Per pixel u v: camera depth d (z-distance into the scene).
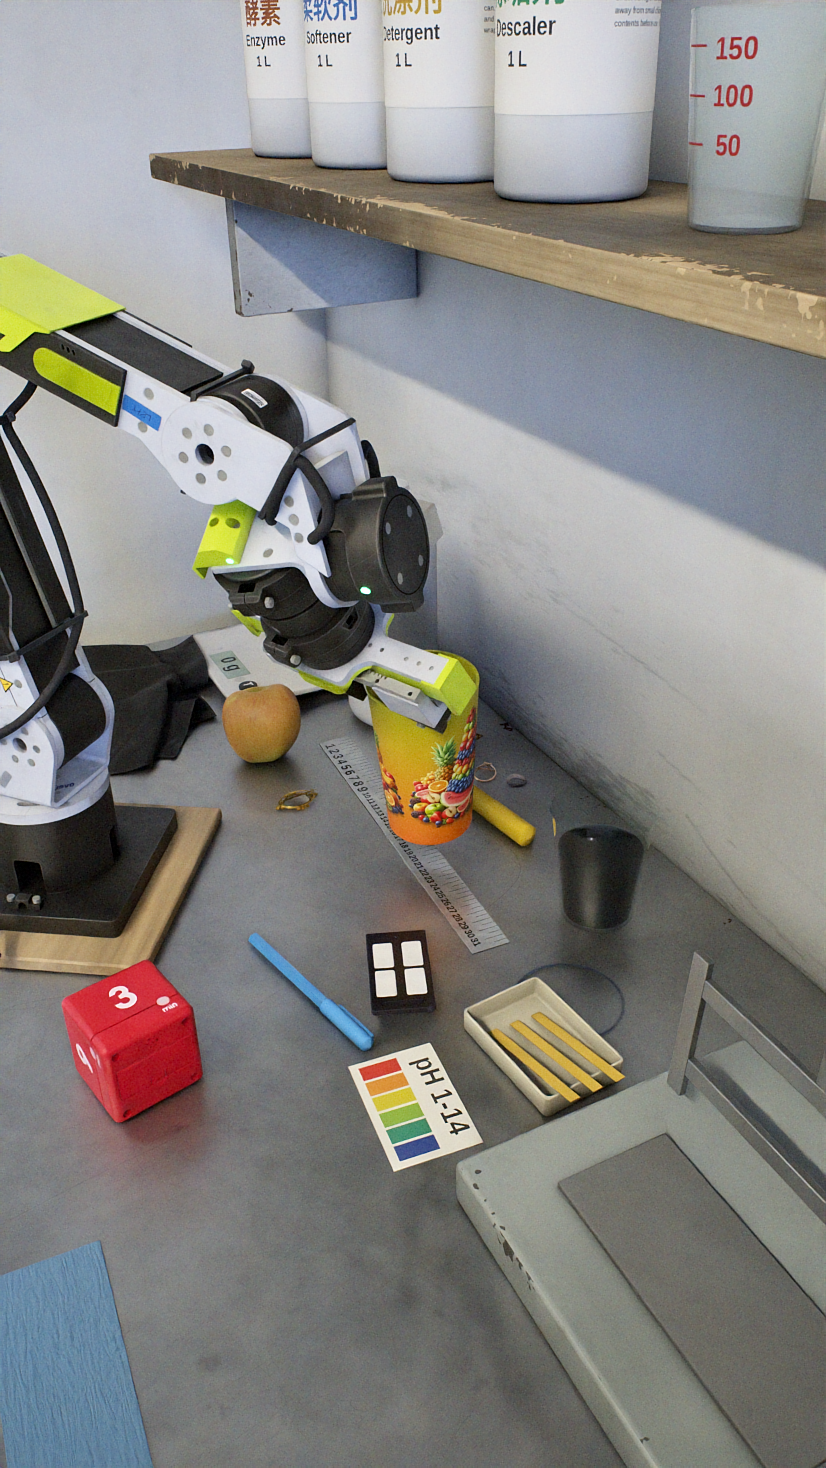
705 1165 0.625
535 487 0.963
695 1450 0.498
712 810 0.851
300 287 1.010
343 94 0.814
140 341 0.658
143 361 0.640
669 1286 0.560
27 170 1.080
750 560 0.749
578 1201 0.602
